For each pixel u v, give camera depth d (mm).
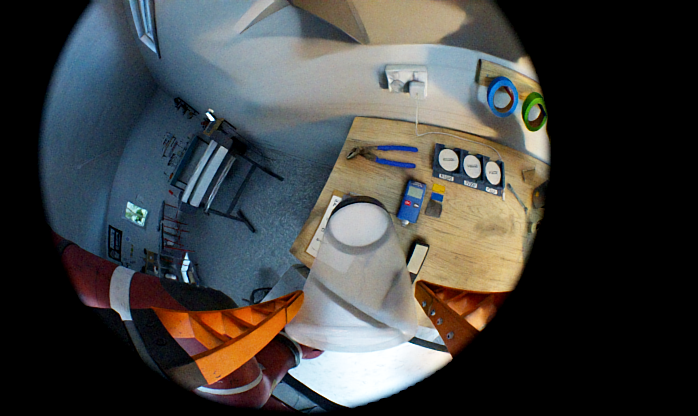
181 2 254
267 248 1481
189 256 2372
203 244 2249
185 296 96
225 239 1957
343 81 458
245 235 1771
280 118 1038
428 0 76
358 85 437
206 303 105
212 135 1418
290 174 1866
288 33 362
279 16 306
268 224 1658
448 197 234
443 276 140
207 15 342
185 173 3748
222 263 1726
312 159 1601
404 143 391
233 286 1396
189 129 3610
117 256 1611
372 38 256
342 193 446
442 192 252
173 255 2983
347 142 533
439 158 284
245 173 2494
